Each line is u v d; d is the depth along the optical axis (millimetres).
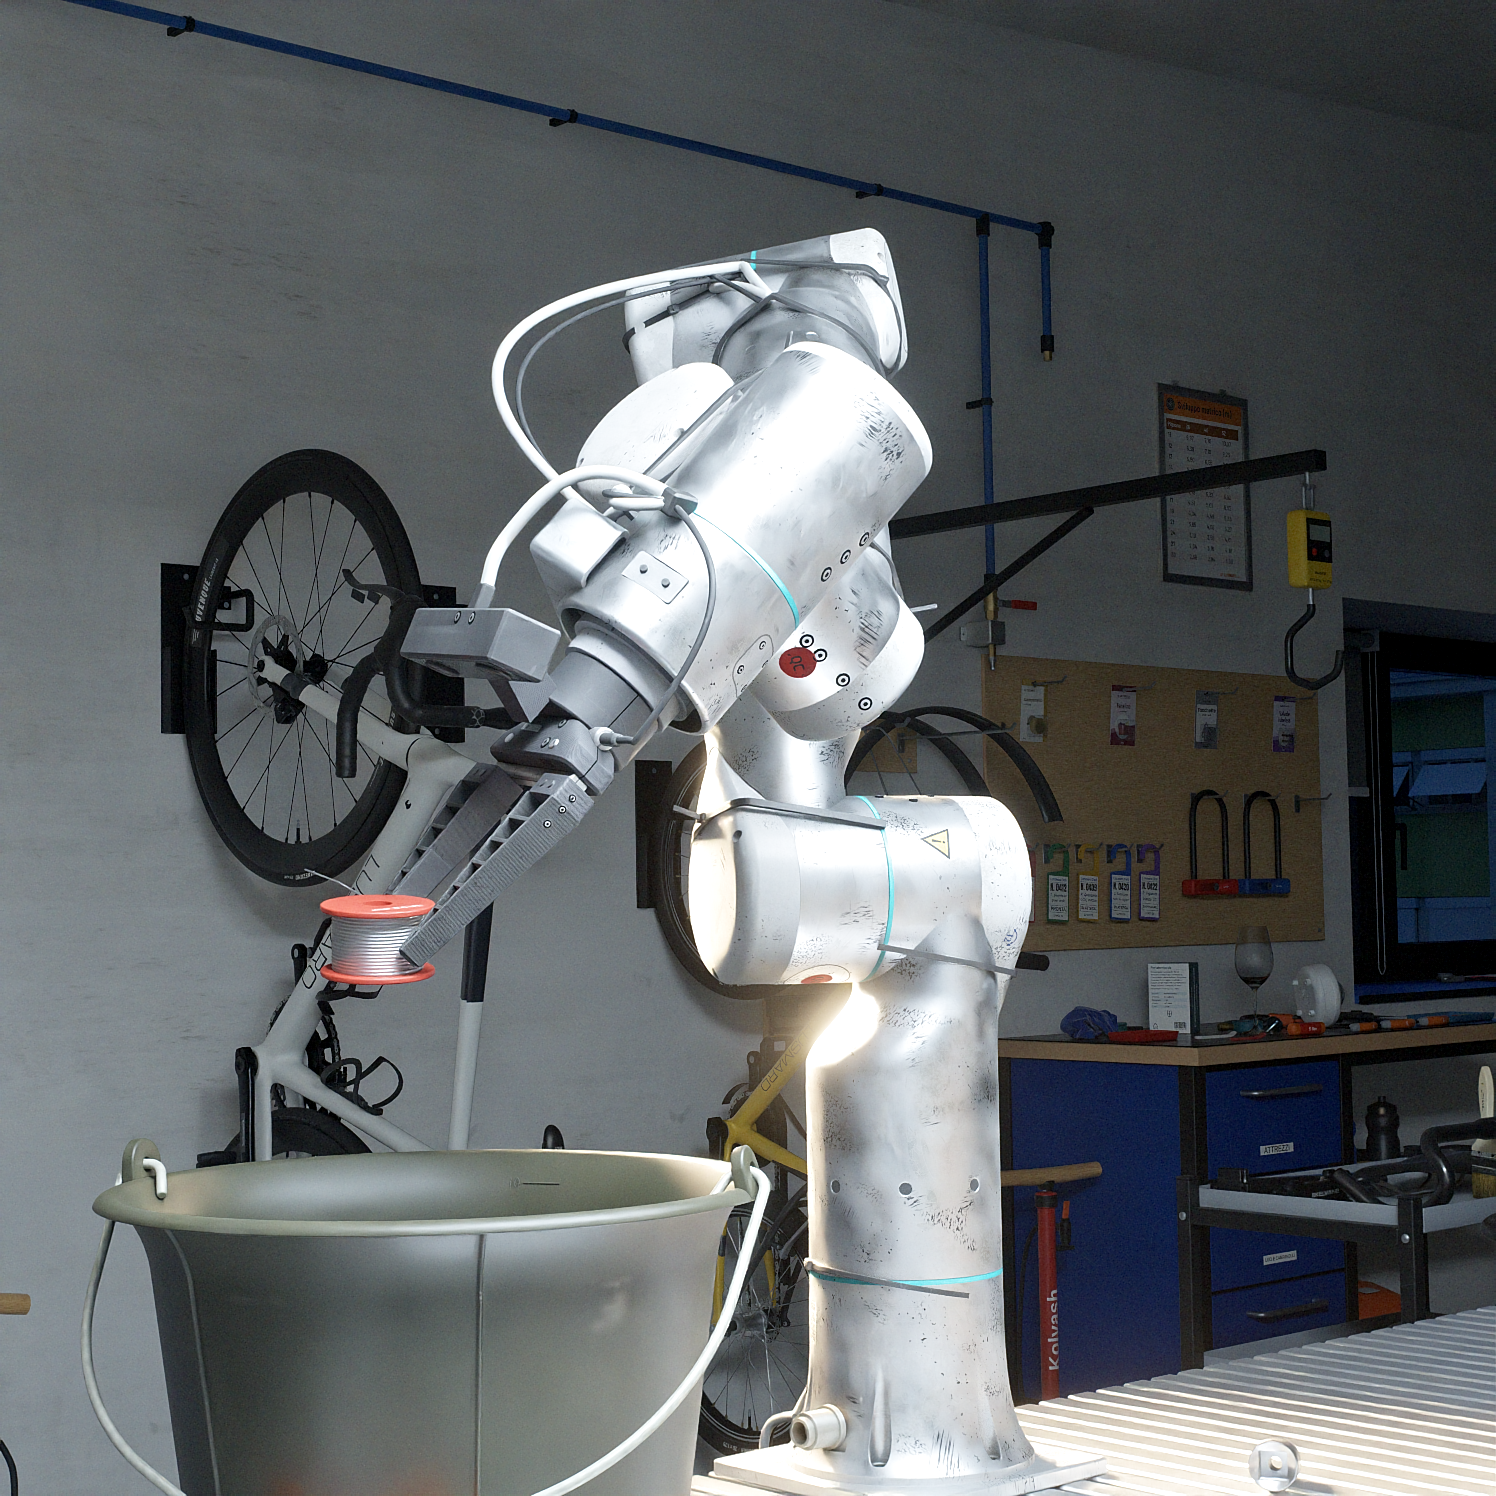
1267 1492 1593
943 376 5514
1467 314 6897
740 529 1255
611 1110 4800
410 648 1278
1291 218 6388
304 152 4464
